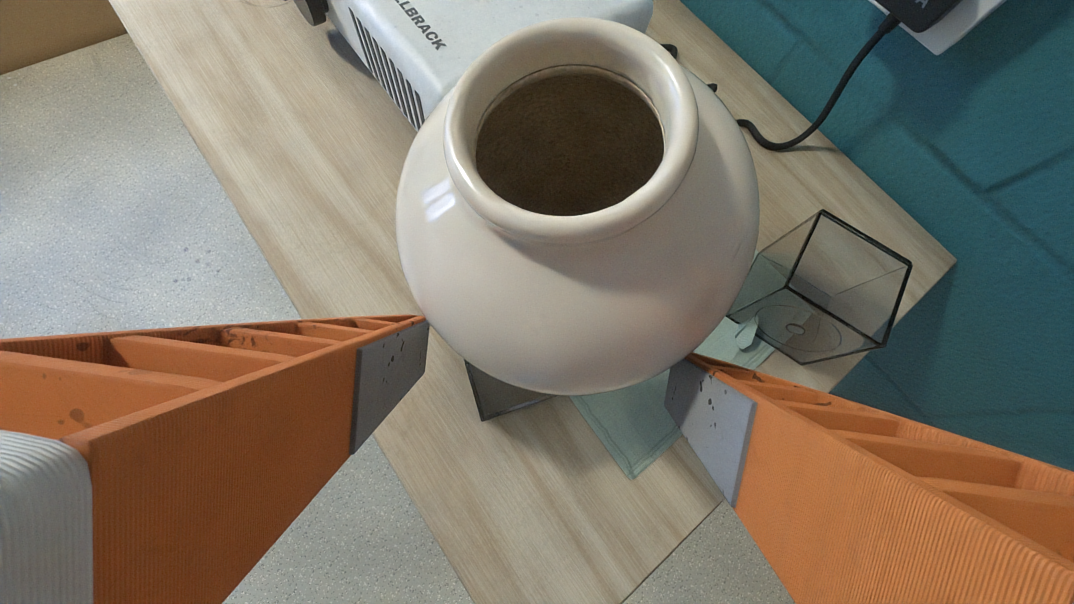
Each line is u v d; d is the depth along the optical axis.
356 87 0.387
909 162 0.387
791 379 0.336
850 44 0.374
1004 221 0.355
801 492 0.055
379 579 0.970
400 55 0.284
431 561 0.994
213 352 0.054
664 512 0.292
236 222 1.229
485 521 0.278
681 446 0.308
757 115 0.431
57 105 1.295
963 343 0.437
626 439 0.305
